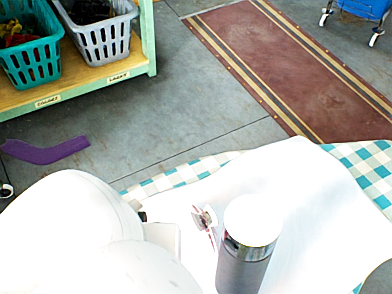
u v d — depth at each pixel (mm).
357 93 2261
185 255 705
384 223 751
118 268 176
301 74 2347
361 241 729
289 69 2371
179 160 1951
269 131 2079
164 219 747
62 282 177
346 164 837
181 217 751
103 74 2136
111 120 2097
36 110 2126
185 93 2232
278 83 2295
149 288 165
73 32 2099
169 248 350
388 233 738
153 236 352
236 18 2670
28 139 2006
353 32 2616
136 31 2563
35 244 231
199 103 2188
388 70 2395
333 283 681
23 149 1960
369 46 2531
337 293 671
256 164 829
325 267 698
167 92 2234
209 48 2471
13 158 1932
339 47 2517
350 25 2662
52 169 1899
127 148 1987
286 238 730
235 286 604
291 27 2624
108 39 2069
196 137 2041
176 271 185
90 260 185
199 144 2014
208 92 2242
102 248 195
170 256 199
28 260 231
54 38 1878
